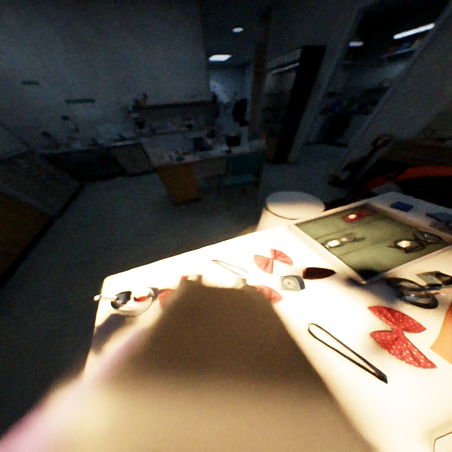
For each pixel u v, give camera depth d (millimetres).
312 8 1745
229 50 3758
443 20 1111
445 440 168
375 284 311
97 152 2616
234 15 2326
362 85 3412
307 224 467
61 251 1452
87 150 2431
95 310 988
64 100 2185
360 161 1969
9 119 2155
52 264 1328
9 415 655
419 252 360
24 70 1871
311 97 2171
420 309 270
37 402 680
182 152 1676
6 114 2108
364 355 227
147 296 304
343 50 1681
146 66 2187
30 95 2044
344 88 3719
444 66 1188
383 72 3058
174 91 2519
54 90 2079
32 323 949
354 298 292
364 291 301
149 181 2789
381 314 260
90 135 2616
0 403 685
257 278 339
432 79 1258
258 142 1671
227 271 358
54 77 1991
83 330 900
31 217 1595
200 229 1584
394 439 170
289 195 893
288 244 414
